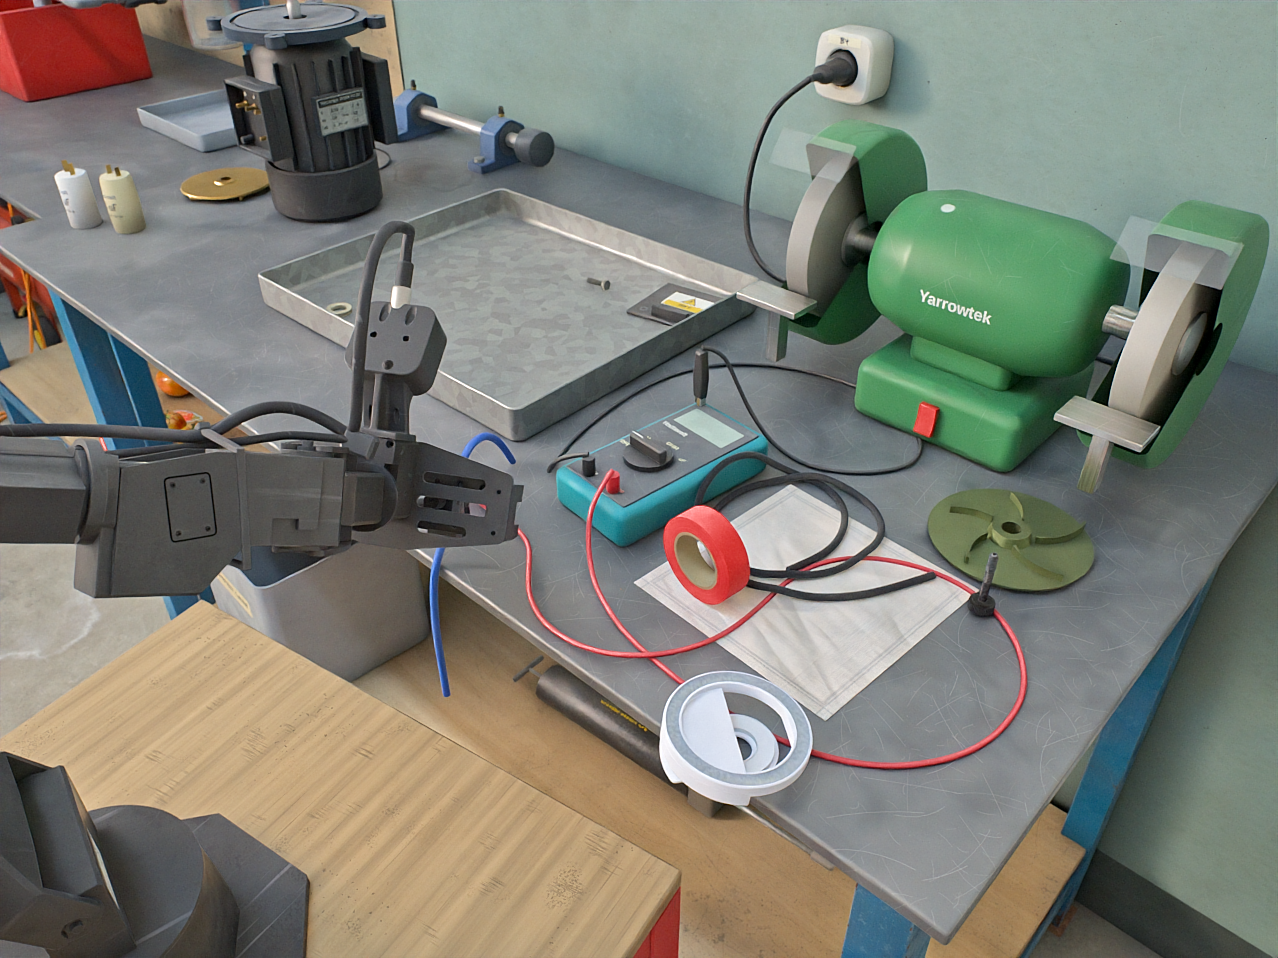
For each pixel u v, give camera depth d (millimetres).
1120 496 784
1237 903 1223
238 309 1052
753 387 920
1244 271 700
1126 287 768
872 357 854
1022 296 737
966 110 1035
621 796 1341
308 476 488
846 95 1073
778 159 1223
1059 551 720
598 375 887
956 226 774
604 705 1397
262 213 1272
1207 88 878
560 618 676
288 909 618
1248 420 872
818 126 1164
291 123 1178
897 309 816
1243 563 1037
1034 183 1019
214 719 751
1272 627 1045
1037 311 735
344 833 672
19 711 1696
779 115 1195
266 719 751
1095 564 719
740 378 933
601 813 1320
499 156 1394
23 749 729
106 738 737
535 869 650
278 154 1173
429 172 1394
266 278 1032
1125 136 941
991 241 755
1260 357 942
